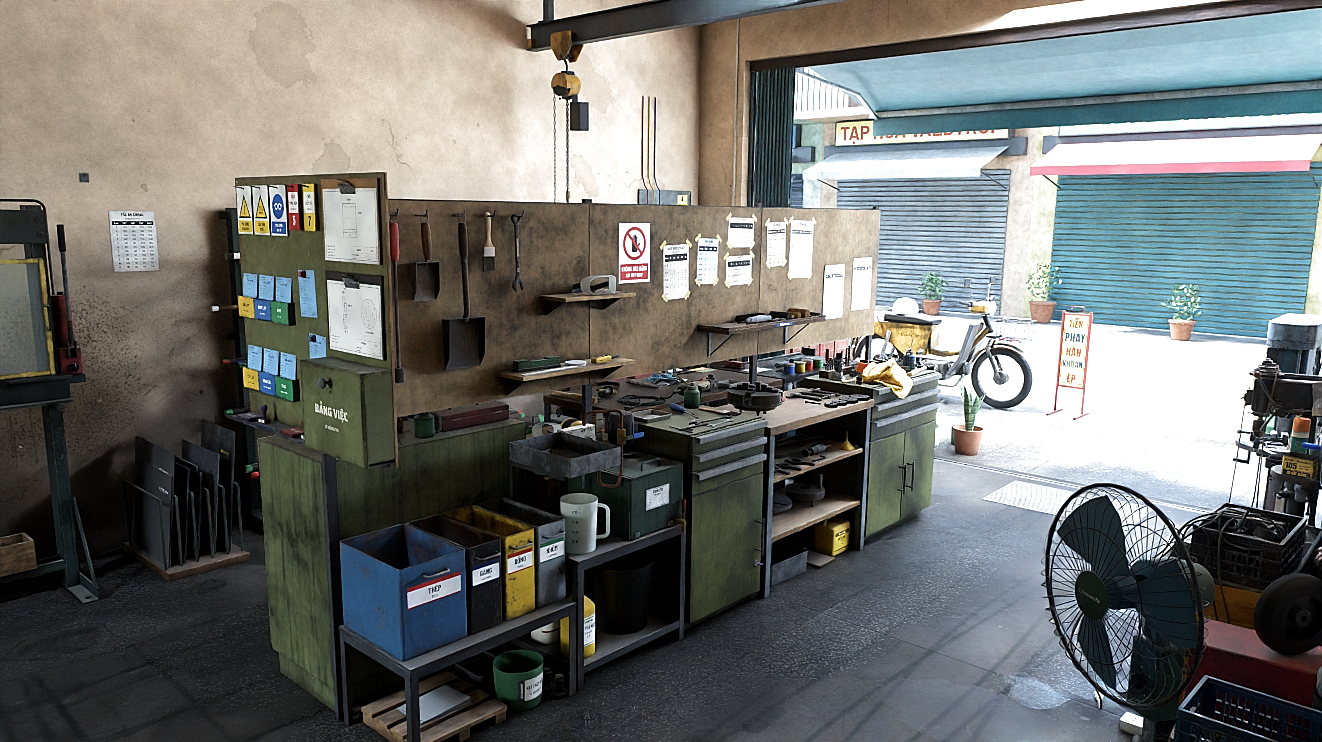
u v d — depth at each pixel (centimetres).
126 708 320.4
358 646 299.0
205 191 479.5
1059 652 369.8
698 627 388.4
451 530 324.6
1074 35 568.5
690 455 367.5
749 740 305.4
